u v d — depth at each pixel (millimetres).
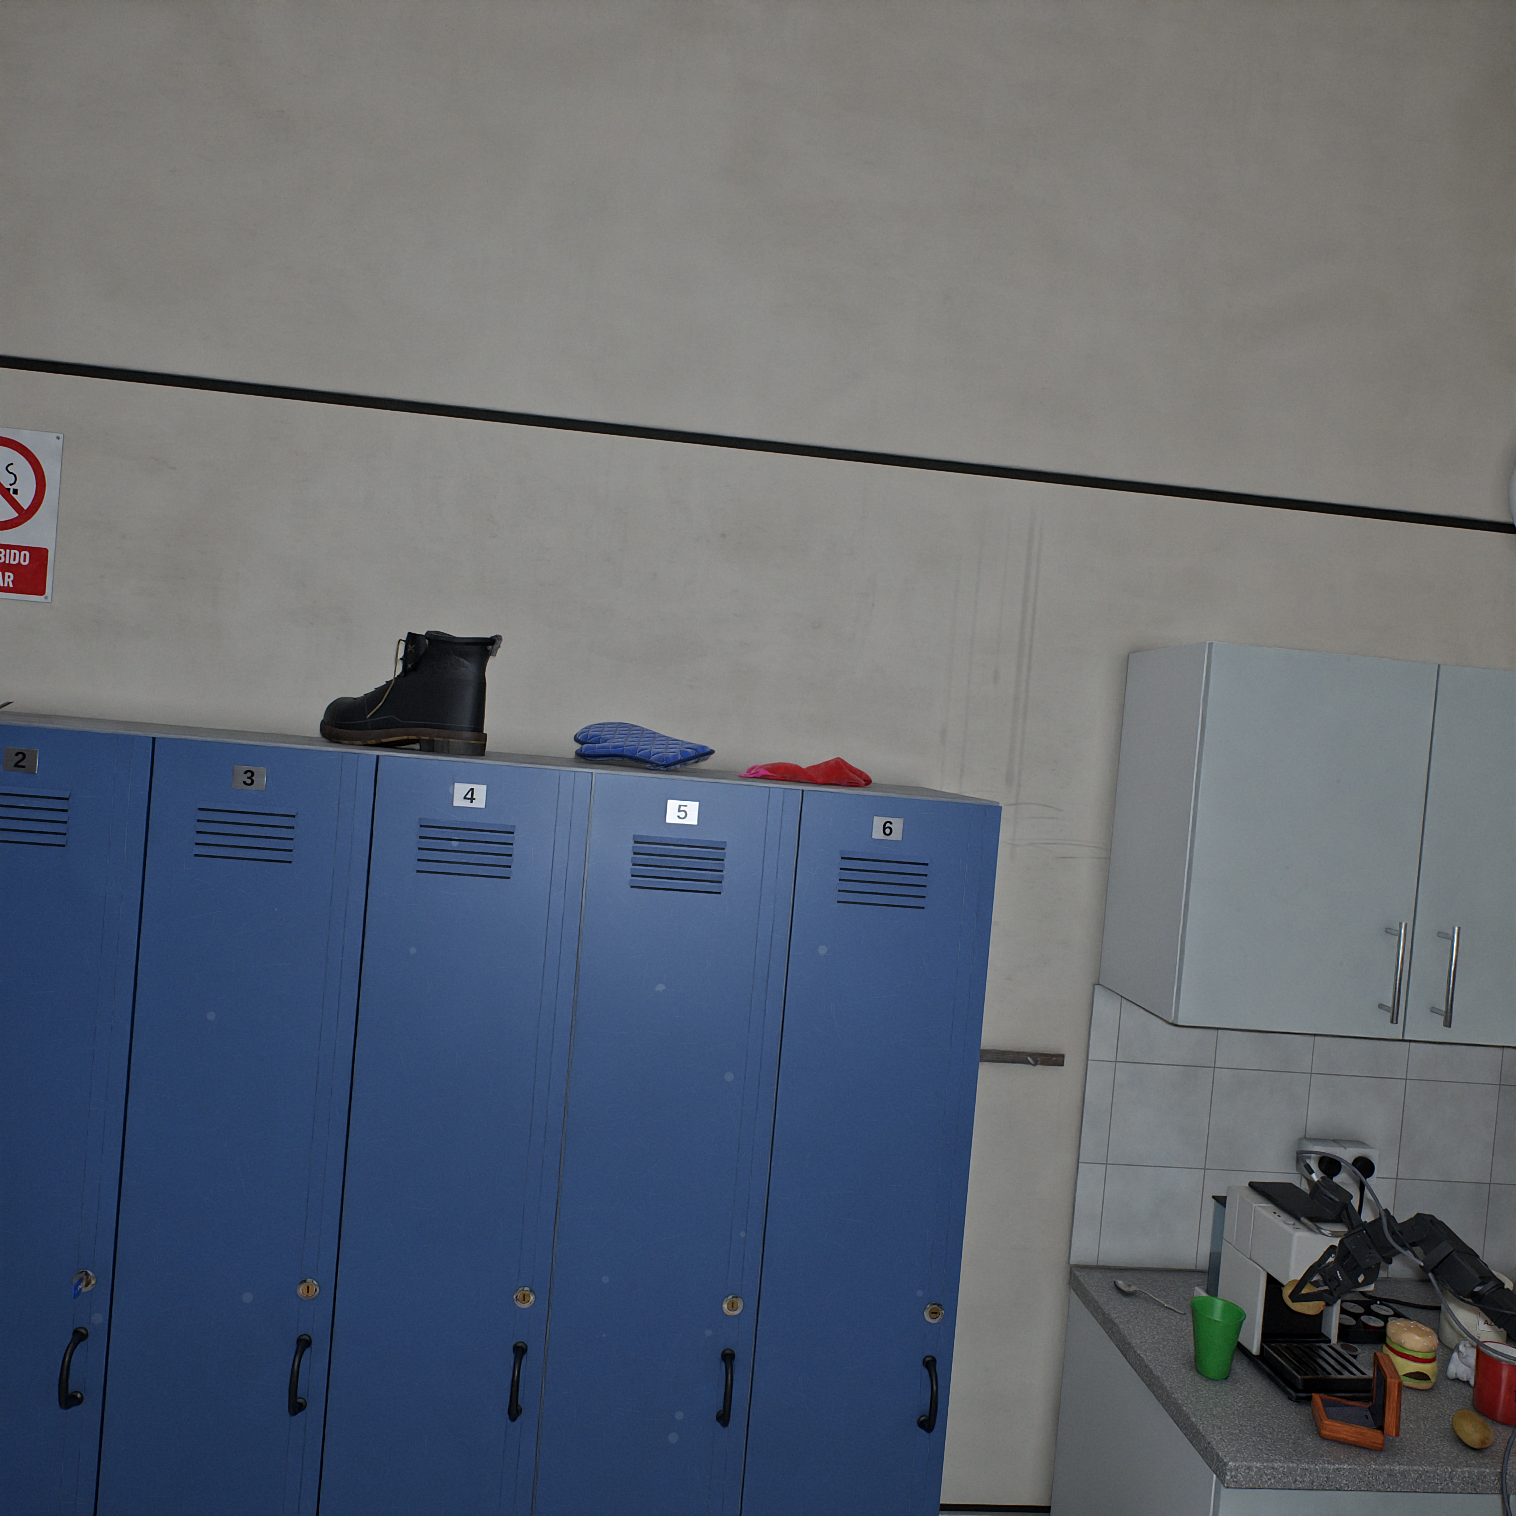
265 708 2086
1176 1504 1791
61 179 2029
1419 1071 2307
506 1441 1662
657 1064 1669
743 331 2150
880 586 2187
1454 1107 2316
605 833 1653
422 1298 1646
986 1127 2235
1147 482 2237
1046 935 2236
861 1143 1701
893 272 2174
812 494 2170
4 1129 1585
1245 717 1916
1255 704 1917
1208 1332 1861
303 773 1611
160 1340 1613
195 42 2045
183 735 1612
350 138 2074
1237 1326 1854
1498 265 2289
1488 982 1970
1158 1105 2257
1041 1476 2264
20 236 2025
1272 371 2250
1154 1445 1875
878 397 2177
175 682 2070
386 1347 1643
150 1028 1600
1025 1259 2249
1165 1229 2265
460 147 2093
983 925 1710
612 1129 1665
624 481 2136
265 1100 1618
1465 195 2278
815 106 2152
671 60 2124
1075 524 2220
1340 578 2274
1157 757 2073
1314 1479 1654
